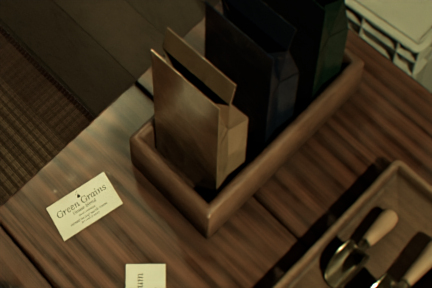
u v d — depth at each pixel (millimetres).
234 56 944
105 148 1070
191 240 1003
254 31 955
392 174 984
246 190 992
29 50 2318
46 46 2315
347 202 994
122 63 2256
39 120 2215
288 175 1019
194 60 899
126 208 1032
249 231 997
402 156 1007
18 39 2338
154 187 1038
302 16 940
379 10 1696
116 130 1079
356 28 1756
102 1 2350
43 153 2173
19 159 2176
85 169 1062
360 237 966
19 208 1054
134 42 2278
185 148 985
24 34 2342
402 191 982
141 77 1106
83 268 1008
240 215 1007
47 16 2356
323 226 986
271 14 901
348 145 1023
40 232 1036
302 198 1004
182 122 953
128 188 1043
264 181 1014
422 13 1679
